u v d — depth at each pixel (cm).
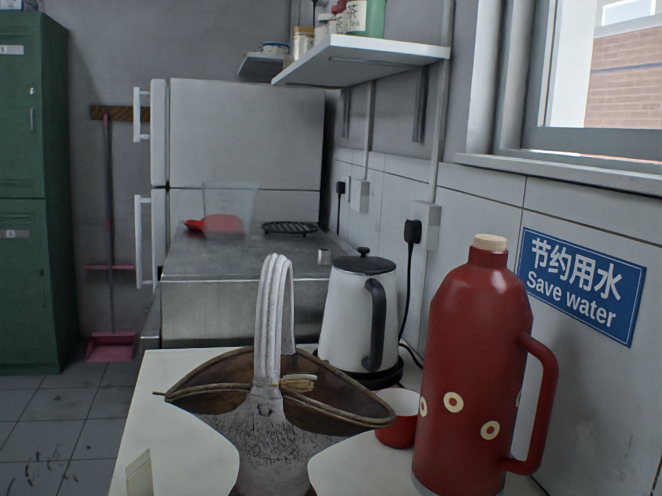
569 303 60.4
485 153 89.0
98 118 266.8
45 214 229.7
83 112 265.6
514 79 83.9
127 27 261.3
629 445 50.7
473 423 56.6
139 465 55.5
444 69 92.7
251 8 274.8
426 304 102.1
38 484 169.5
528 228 68.7
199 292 102.2
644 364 49.3
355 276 87.3
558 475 61.8
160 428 73.5
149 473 57.2
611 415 53.5
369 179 138.5
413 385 92.0
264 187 177.8
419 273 105.6
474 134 87.6
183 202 172.1
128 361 271.3
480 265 56.9
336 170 174.1
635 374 50.4
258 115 171.7
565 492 60.3
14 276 232.1
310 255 127.7
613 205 53.7
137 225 173.2
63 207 258.4
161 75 271.4
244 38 277.7
